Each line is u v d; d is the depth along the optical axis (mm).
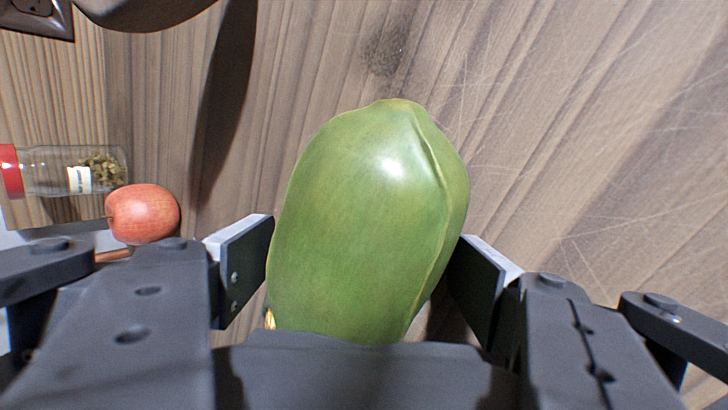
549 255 97
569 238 93
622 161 82
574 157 89
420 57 117
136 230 281
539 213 98
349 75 141
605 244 87
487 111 104
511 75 97
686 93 73
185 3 137
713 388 77
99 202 539
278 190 194
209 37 225
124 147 437
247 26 190
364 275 79
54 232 553
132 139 403
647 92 77
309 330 90
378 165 72
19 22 366
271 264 92
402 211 73
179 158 300
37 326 50
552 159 93
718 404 713
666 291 80
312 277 82
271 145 192
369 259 77
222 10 207
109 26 124
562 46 88
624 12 78
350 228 75
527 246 101
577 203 91
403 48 121
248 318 249
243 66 200
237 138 219
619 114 82
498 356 113
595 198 88
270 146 192
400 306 88
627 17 78
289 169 183
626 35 78
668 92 75
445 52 110
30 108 416
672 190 77
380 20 126
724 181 71
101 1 114
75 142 470
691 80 72
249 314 247
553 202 95
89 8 115
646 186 80
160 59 295
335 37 144
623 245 85
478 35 102
